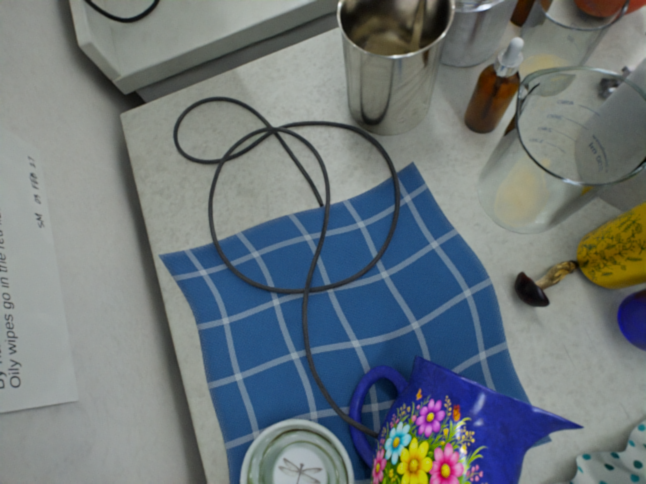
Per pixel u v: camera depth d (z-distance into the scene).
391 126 0.411
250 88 0.472
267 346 0.390
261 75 0.475
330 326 0.387
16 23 0.379
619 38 0.429
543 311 0.367
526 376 0.355
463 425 0.264
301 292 0.395
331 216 0.416
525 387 0.352
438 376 0.281
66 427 0.261
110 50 0.493
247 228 0.426
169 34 0.509
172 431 0.382
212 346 0.396
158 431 0.360
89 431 0.280
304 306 0.387
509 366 0.357
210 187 0.444
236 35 0.503
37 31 0.412
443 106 0.434
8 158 0.299
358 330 0.383
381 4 0.371
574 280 0.370
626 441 0.332
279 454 0.354
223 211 0.435
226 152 0.442
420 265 0.391
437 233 0.397
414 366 0.310
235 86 0.475
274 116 0.458
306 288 0.390
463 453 0.256
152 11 0.523
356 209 0.414
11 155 0.303
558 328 0.362
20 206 0.293
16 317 0.253
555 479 0.331
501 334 0.365
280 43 0.552
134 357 0.366
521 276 0.354
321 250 0.408
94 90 0.494
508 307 0.372
